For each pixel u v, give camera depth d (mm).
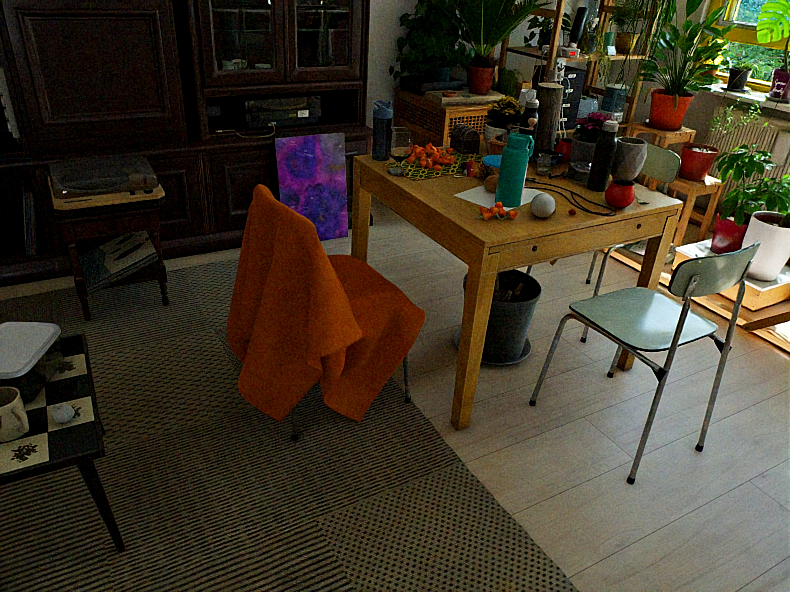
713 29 3305
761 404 2429
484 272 1883
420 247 3536
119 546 1681
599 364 2609
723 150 4020
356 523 1817
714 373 2597
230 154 3157
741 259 1762
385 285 2133
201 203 3212
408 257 3413
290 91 3246
